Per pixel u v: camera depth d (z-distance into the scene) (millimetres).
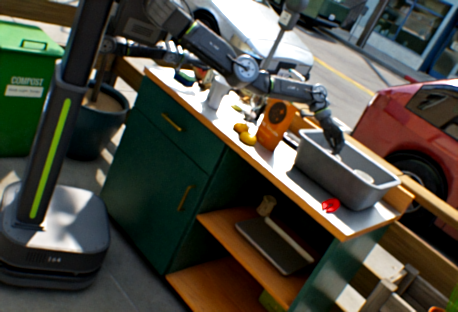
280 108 1914
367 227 1704
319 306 2023
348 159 2006
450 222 1921
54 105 1626
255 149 1889
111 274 2185
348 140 2232
